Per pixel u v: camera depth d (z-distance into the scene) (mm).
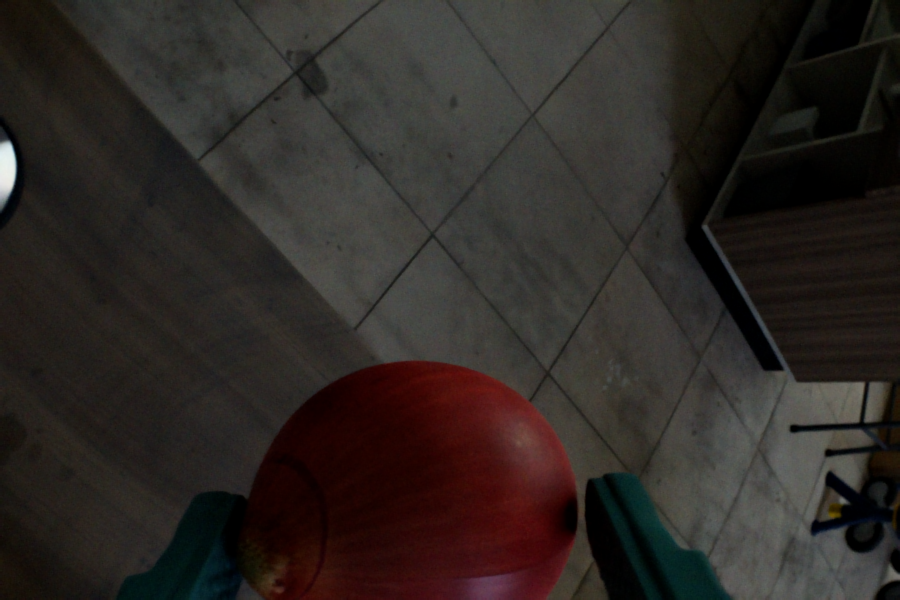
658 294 1828
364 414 144
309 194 1274
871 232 1496
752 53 2220
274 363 321
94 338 274
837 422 2414
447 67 1472
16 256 257
